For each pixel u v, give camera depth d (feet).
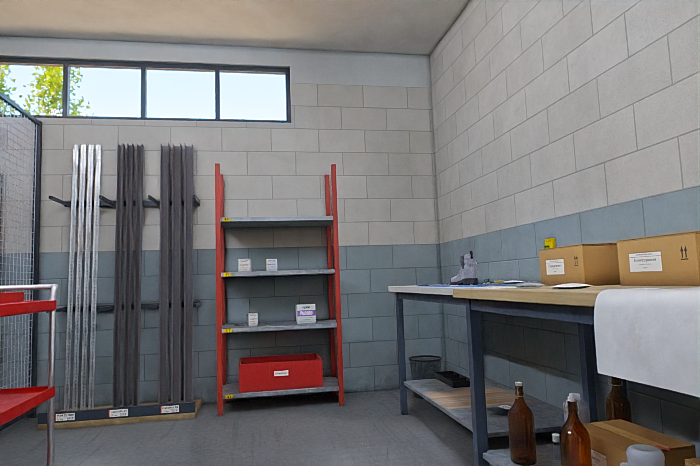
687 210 5.867
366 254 13.562
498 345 10.605
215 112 13.388
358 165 13.771
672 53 6.031
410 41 13.565
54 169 12.382
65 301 12.128
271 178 13.312
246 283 12.927
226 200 13.047
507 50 9.986
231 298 12.824
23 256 12.062
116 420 10.809
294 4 11.555
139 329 12.094
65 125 12.529
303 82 13.730
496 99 10.485
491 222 10.819
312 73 13.801
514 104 9.760
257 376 11.545
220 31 12.664
